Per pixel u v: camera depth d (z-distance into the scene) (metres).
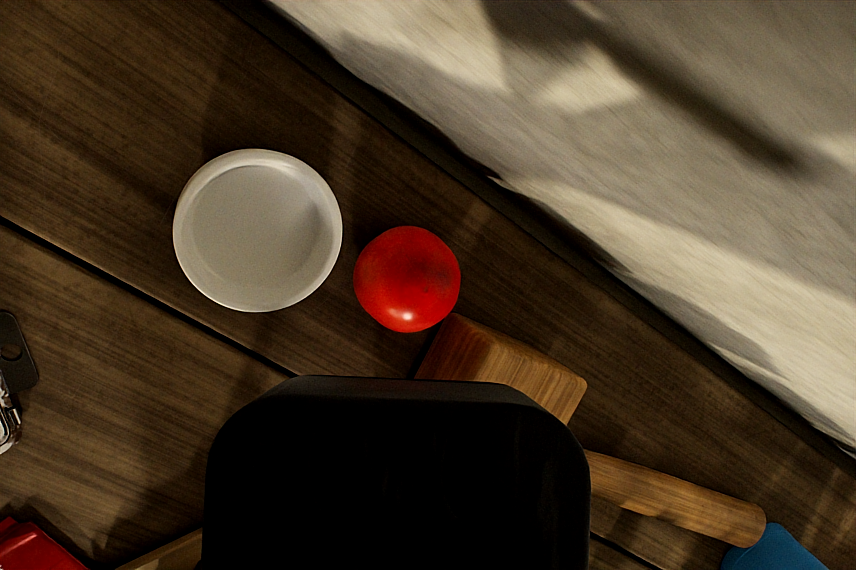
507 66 0.213
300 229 0.368
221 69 0.353
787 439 0.549
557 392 0.397
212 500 0.087
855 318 0.231
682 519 0.492
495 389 0.105
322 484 0.089
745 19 0.117
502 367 0.378
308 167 0.346
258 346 0.395
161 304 0.383
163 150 0.354
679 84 0.154
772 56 0.123
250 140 0.366
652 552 0.533
